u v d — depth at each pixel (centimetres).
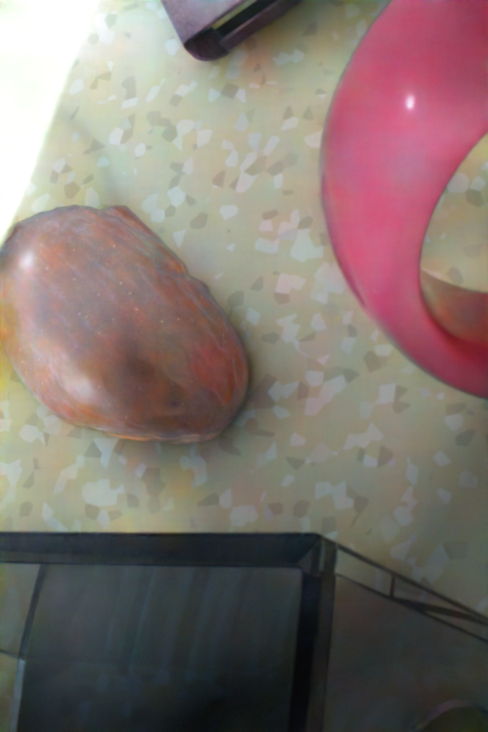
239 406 21.6
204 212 23.7
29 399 24.3
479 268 21.1
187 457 22.5
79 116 25.6
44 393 22.1
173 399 21.1
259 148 23.6
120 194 24.6
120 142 25.0
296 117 23.4
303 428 21.7
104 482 23.1
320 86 23.3
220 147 23.9
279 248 22.8
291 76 23.7
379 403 21.2
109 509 22.9
